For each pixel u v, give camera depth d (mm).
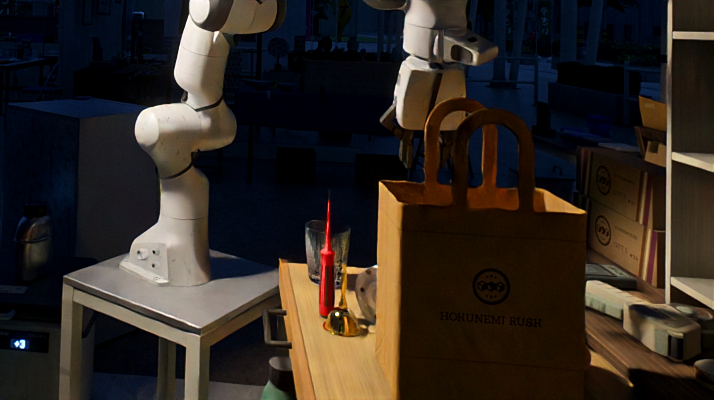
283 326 1572
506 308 853
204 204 1535
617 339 1010
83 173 2473
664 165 1857
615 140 2947
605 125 3046
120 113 2616
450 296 861
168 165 1510
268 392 1072
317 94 5177
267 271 1602
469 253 860
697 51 1152
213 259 1672
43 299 1883
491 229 858
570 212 890
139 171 2672
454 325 859
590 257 1378
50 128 2581
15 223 2712
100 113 2598
